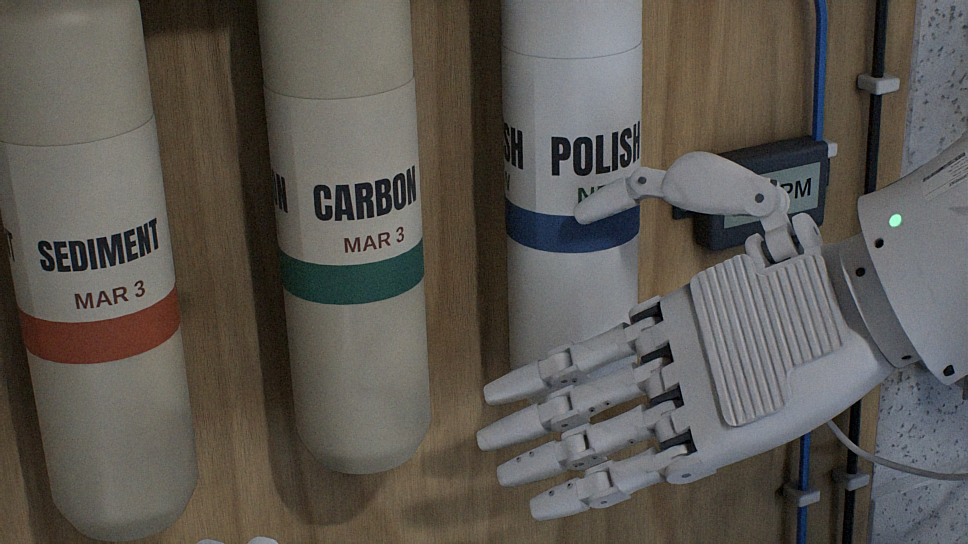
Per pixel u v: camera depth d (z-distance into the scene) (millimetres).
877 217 534
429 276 712
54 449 593
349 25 564
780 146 765
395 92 586
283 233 614
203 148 637
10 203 549
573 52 617
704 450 572
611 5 613
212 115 633
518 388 639
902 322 524
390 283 613
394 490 749
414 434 650
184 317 662
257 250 666
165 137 628
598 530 822
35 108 526
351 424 635
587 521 816
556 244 653
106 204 546
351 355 621
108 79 532
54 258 550
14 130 533
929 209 517
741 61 749
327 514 735
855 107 794
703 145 758
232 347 678
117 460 587
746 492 864
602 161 639
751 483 863
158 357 583
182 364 603
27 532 665
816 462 881
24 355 634
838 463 890
